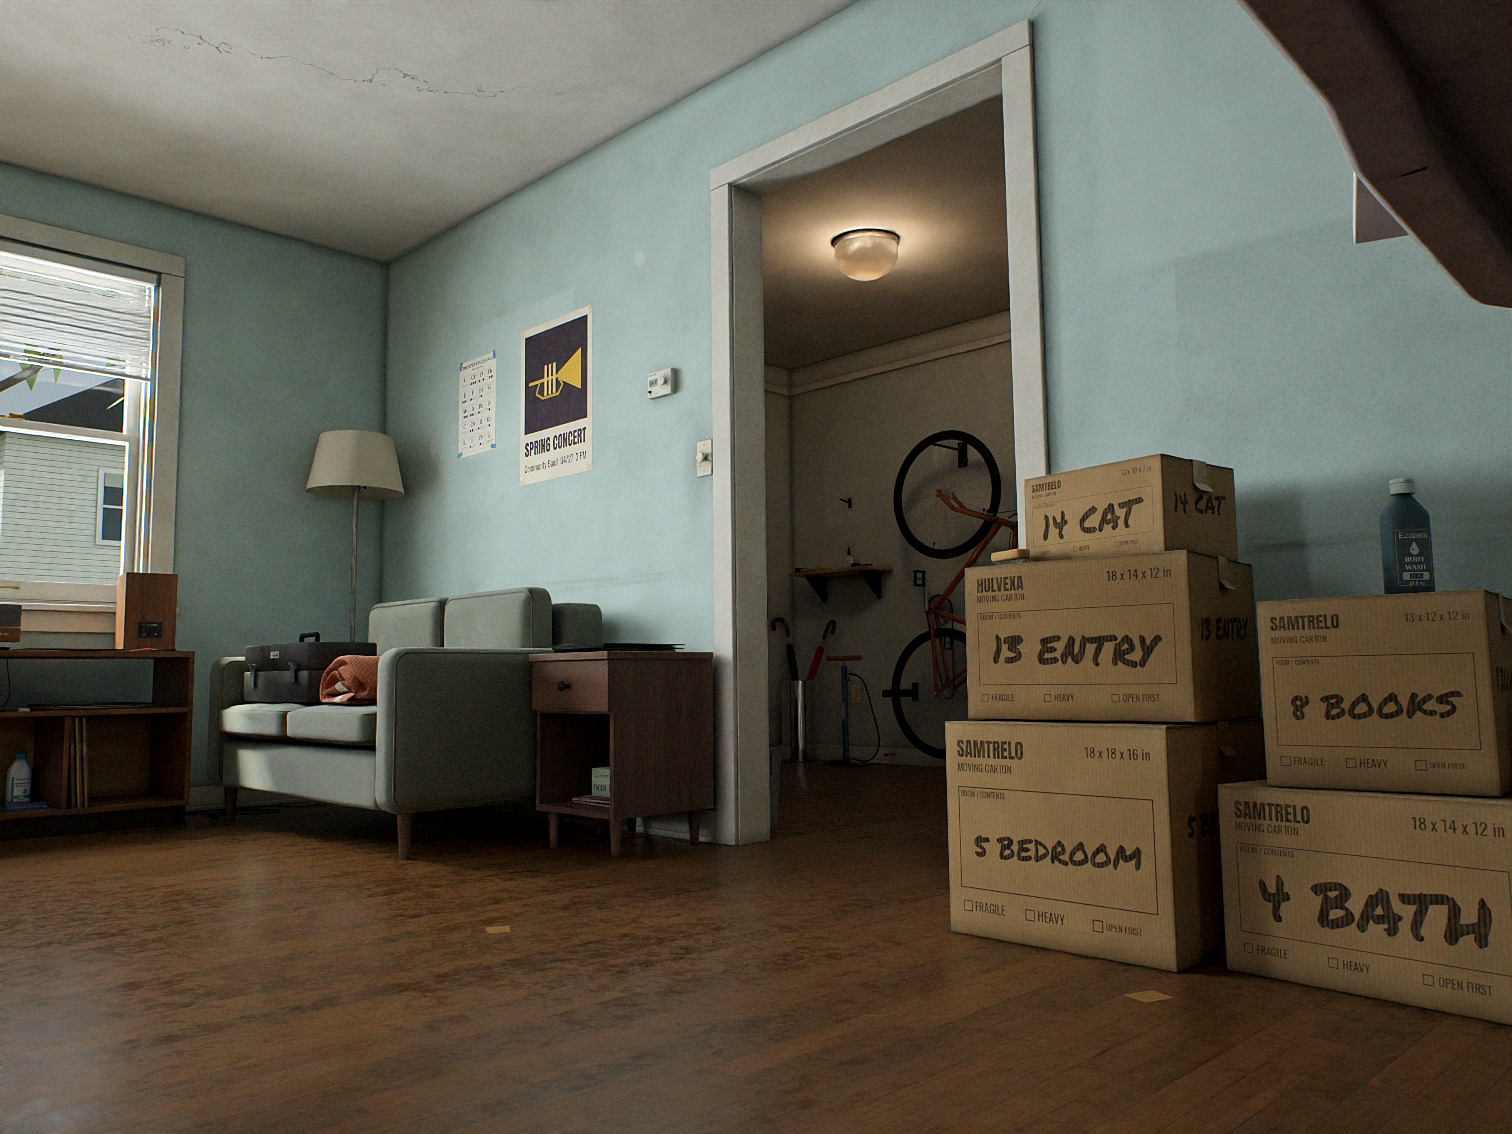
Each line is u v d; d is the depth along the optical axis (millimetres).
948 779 2243
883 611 6526
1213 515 2215
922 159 4268
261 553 4755
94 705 3881
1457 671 1720
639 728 3242
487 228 4655
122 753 4268
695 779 3376
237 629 4661
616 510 3924
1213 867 2024
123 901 2630
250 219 4747
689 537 3643
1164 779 1931
